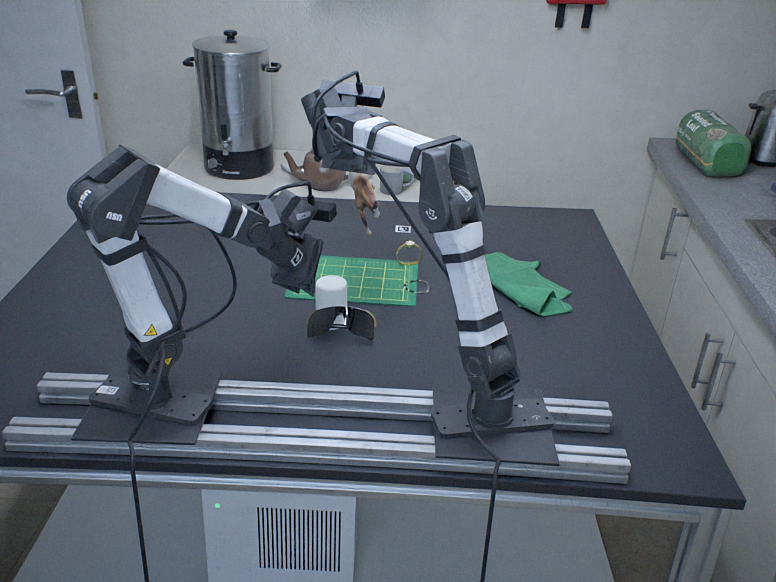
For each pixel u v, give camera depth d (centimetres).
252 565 181.5
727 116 264.3
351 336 164.0
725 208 215.5
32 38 249.5
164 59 271.2
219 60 235.6
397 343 162.2
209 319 134.9
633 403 147.2
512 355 128.3
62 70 252.9
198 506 205.9
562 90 264.2
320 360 155.9
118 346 158.4
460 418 132.3
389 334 165.1
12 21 247.6
